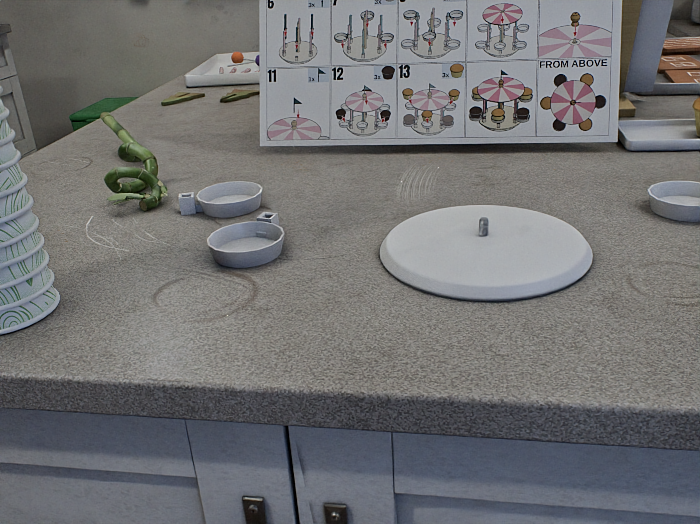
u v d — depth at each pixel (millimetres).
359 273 554
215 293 539
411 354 445
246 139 939
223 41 3135
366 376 427
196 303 526
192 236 645
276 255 589
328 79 840
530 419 399
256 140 932
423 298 511
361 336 469
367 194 717
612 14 778
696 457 421
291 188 748
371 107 833
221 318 503
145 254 614
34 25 3252
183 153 897
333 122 843
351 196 714
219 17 3091
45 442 511
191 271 577
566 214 637
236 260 573
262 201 717
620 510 449
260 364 446
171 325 498
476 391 406
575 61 788
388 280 540
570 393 399
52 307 526
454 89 814
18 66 3356
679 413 382
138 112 1130
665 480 433
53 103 3410
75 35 3240
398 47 823
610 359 427
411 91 823
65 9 3194
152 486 523
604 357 429
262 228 623
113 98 3254
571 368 421
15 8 3232
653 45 941
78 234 667
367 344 459
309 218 667
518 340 452
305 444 469
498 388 408
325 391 417
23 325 505
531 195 685
